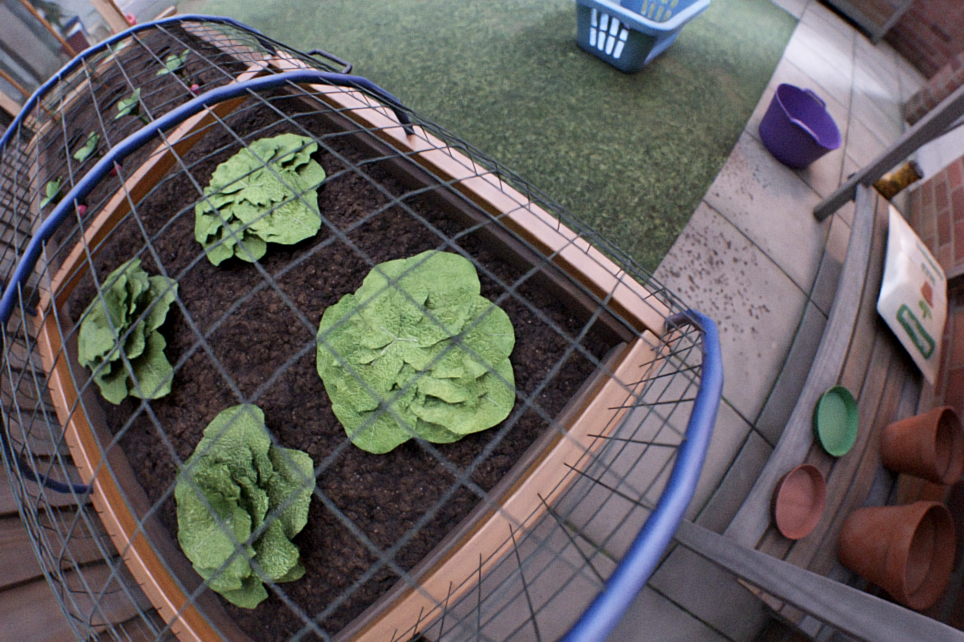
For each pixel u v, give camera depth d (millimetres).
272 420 357
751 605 568
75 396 316
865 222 621
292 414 360
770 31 1238
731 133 975
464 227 414
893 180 835
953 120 346
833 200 780
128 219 450
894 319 491
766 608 547
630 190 902
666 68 1067
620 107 999
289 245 421
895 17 1101
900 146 497
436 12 1192
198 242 427
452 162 361
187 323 396
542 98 1010
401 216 428
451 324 344
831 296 797
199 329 390
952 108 335
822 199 900
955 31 950
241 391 367
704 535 489
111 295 335
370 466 342
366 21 1195
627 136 961
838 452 457
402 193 437
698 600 592
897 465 405
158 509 319
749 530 449
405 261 393
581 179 914
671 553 637
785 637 469
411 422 323
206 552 251
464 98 1015
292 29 1223
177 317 396
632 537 655
